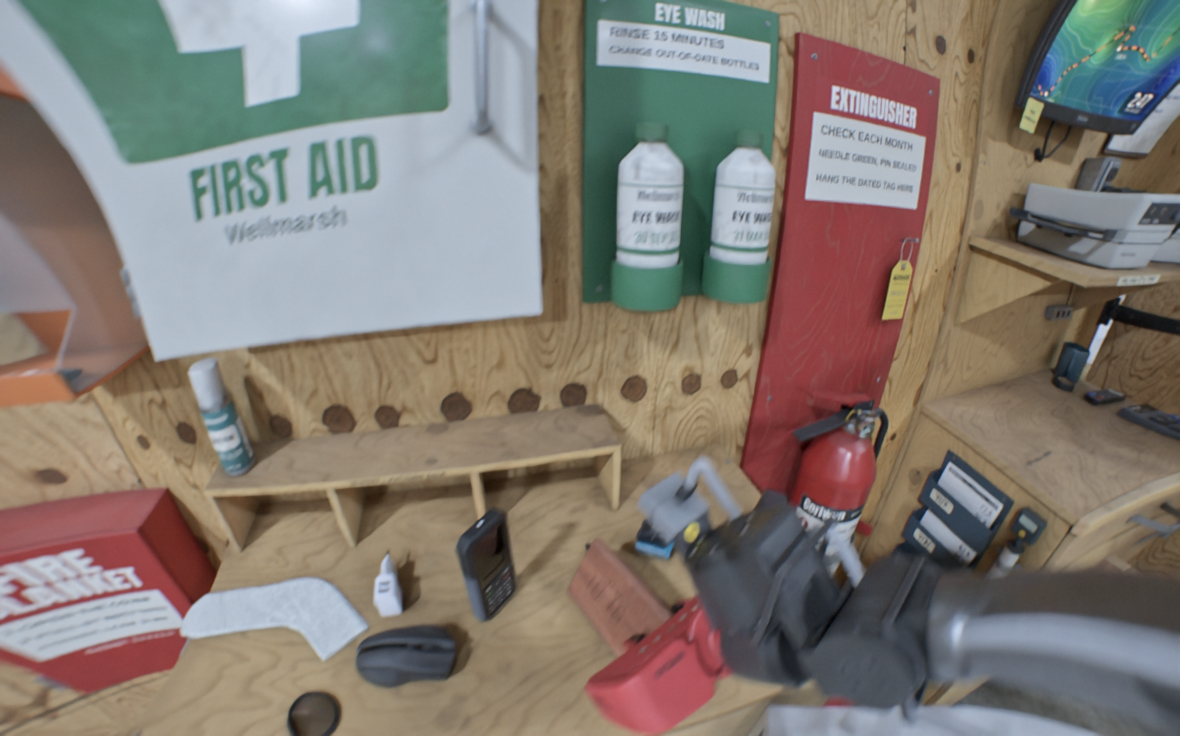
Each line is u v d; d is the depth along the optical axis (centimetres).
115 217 27.4
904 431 90.7
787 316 66.9
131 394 45.3
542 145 49.3
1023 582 15.2
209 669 33.8
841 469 69.0
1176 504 69.6
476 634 43.7
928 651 17.1
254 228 32.4
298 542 52.3
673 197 47.3
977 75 58.6
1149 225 54.1
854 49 51.3
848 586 24.7
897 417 87.7
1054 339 97.7
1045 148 64.5
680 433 72.5
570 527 58.5
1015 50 56.9
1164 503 65.4
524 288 41.6
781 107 54.1
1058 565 57.9
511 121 35.1
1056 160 70.4
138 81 24.4
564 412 63.4
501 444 56.5
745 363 70.1
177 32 23.9
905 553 91.9
